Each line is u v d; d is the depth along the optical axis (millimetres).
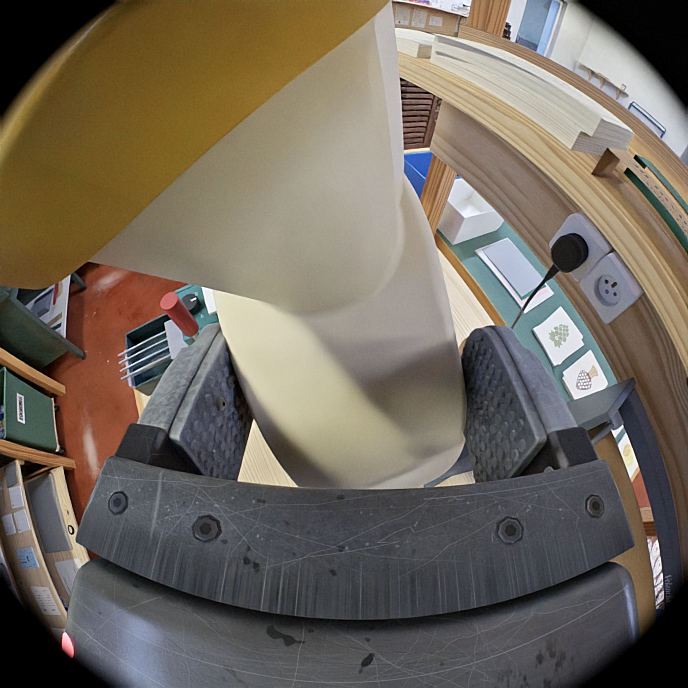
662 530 157
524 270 717
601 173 111
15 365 912
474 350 93
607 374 612
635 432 209
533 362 71
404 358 86
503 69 122
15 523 599
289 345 84
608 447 249
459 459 515
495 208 434
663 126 1375
